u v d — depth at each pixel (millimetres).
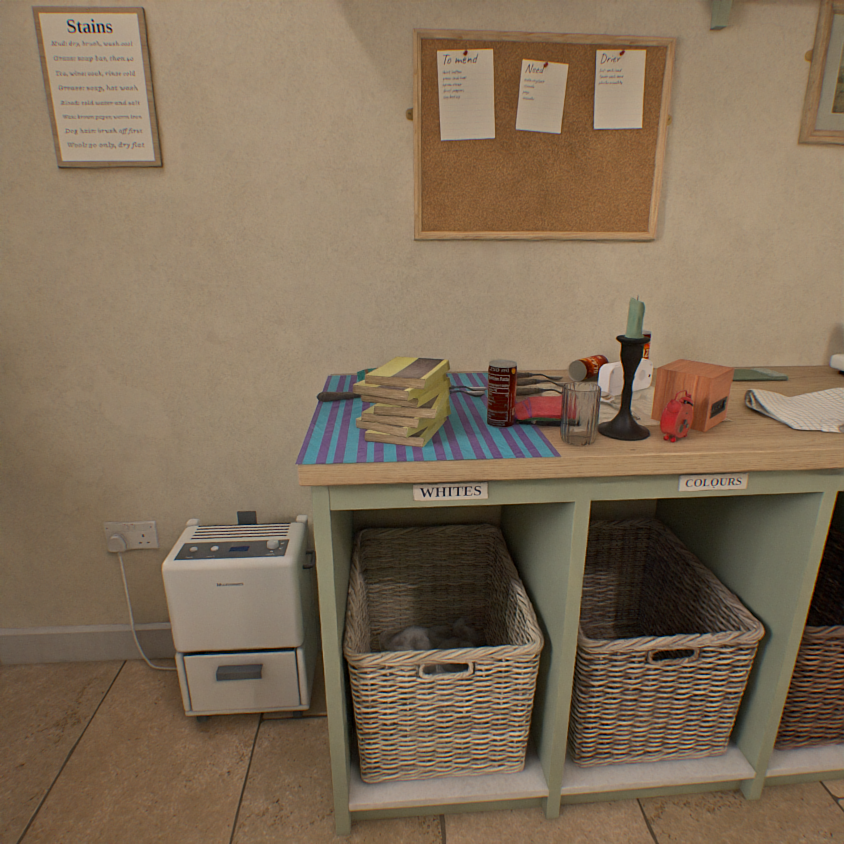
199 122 1309
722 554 1371
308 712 1533
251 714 1525
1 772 1346
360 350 1501
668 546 1570
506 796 1216
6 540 1585
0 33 1224
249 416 1532
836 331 1590
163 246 1385
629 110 1360
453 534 1600
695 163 1423
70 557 1616
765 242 1498
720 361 1590
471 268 1459
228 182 1353
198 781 1333
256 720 1506
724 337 1569
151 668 1686
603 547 1652
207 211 1369
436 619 1673
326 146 1346
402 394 951
